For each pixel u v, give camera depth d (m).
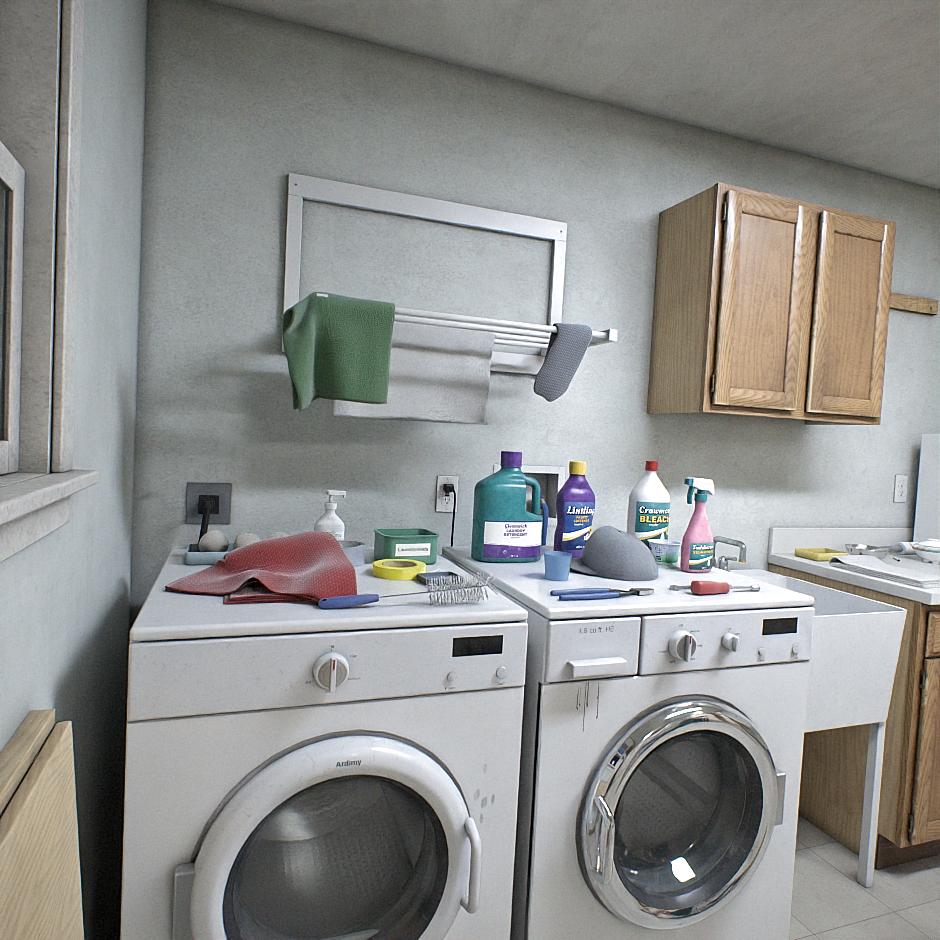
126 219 1.517
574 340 1.703
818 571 2.329
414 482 2.046
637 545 1.614
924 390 2.793
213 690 1.068
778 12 1.695
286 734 1.117
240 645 1.078
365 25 1.840
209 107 1.785
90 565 1.261
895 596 2.063
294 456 1.917
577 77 2.047
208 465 1.838
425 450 2.052
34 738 0.825
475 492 1.740
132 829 1.042
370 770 1.125
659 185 2.285
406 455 2.032
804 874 2.044
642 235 2.274
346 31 1.872
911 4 1.639
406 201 1.965
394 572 1.456
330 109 1.893
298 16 1.815
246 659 1.083
